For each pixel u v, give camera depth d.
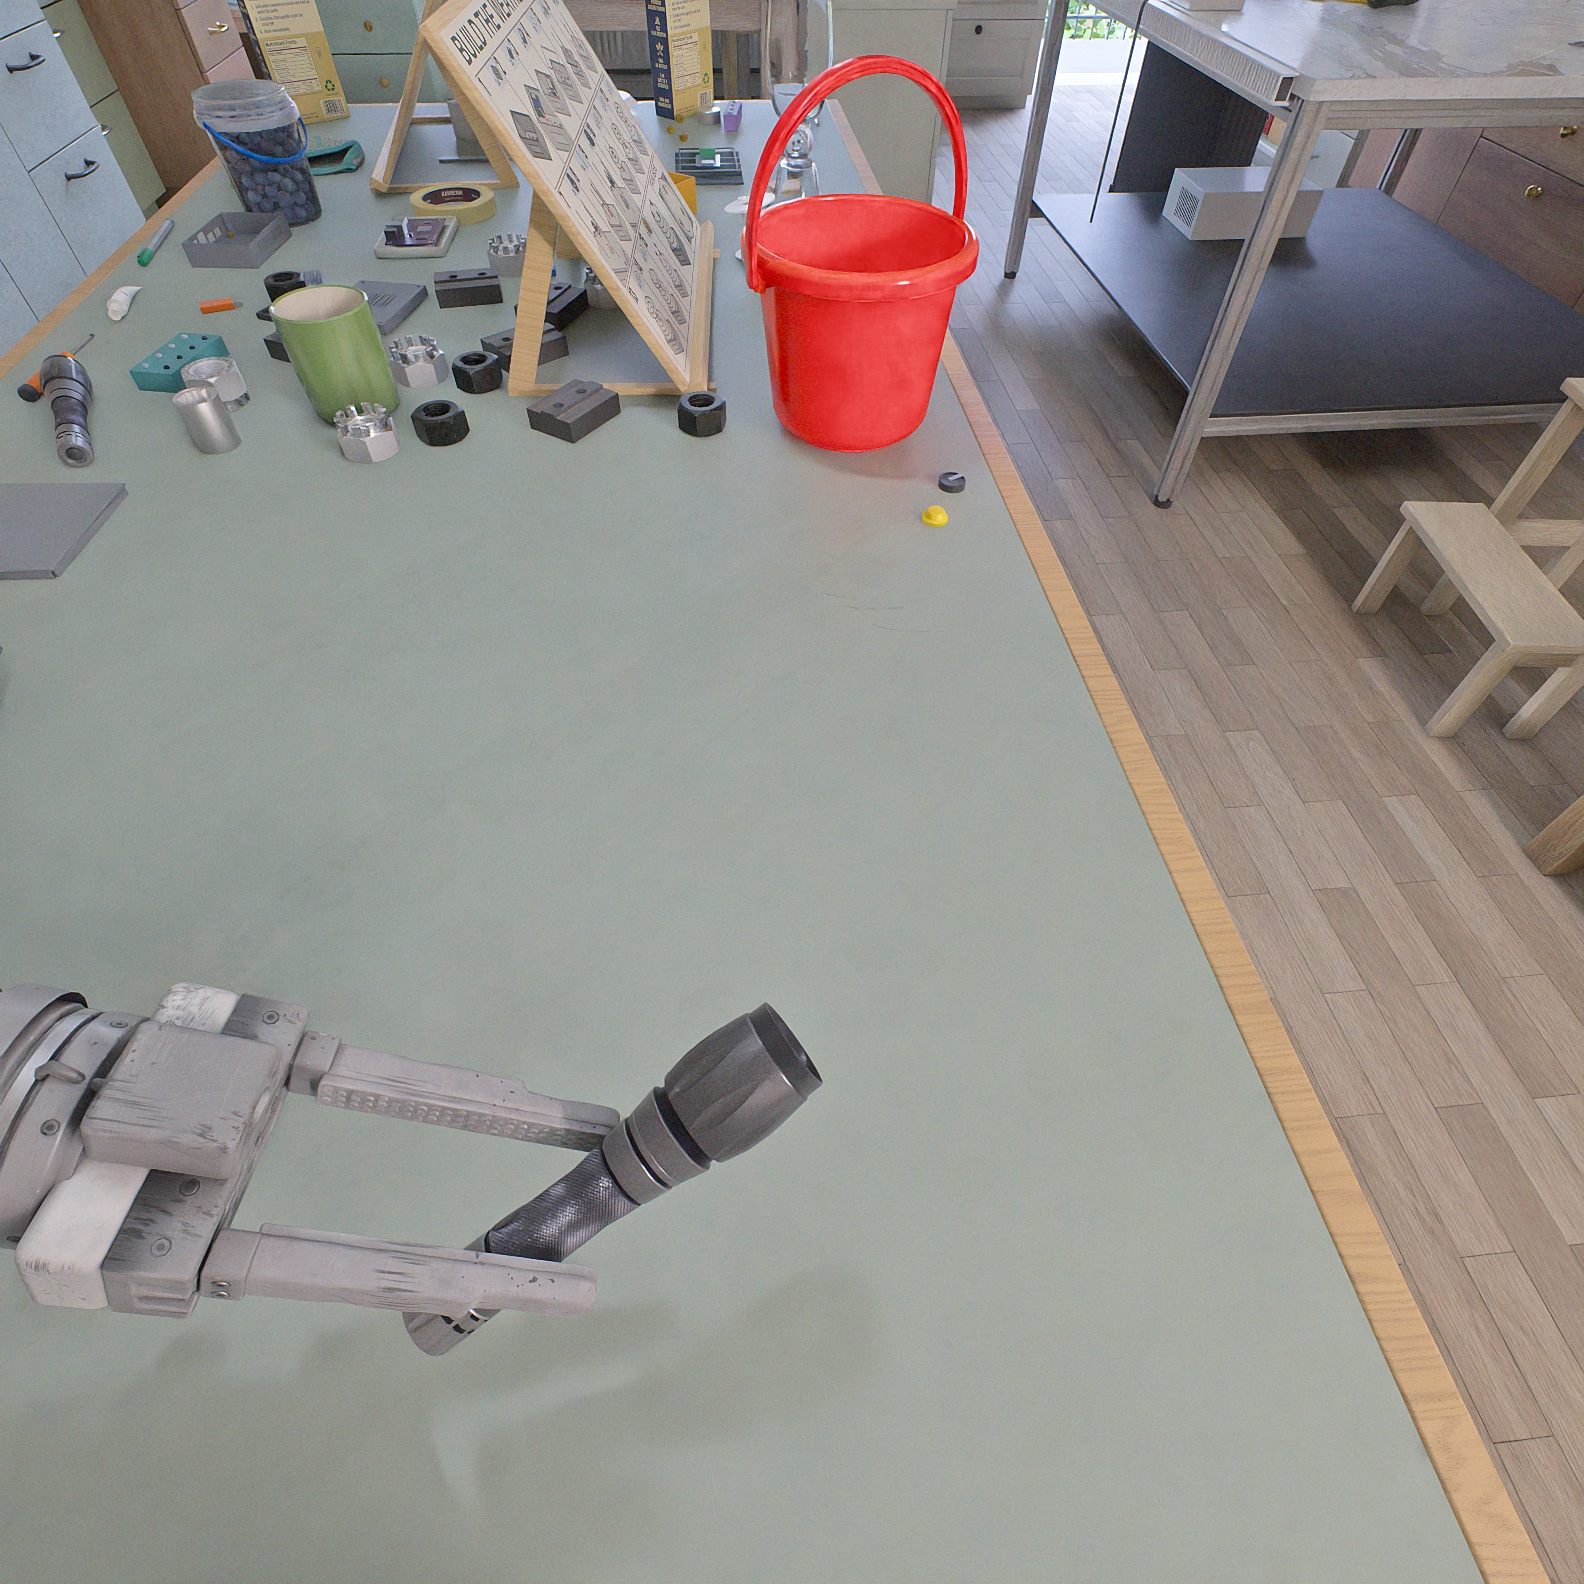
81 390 0.804
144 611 0.640
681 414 0.801
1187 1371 0.349
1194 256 2.482
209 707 0.579
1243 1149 0.405
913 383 0.745
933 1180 0.394
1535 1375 0.974
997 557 0.697
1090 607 1.834
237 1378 0.343
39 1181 0.219
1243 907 1.363
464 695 0.589
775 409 0.802
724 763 0.553
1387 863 1.421
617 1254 0.373
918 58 2.525
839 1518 0.319
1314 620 1.816
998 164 3.763
